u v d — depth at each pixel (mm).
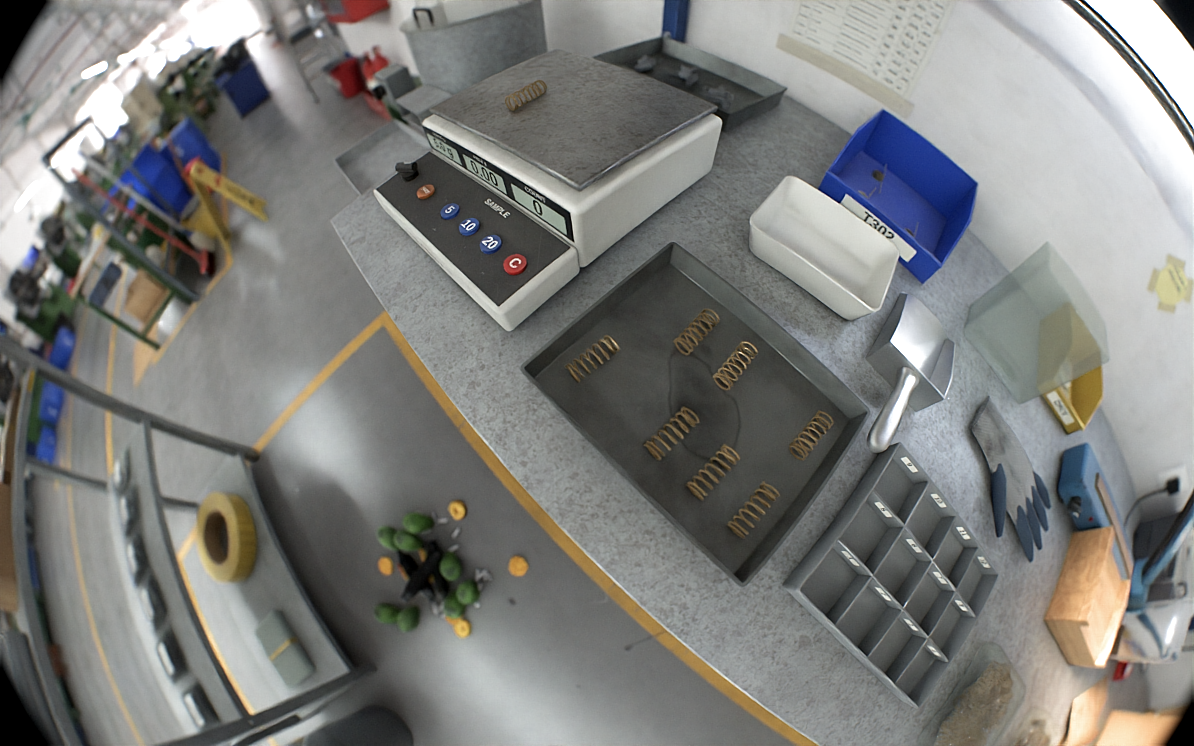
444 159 413
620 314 374
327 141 1898
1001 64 210
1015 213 349
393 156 732
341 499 1055
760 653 254
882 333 353
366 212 451
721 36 555
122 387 1230
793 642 255
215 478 942
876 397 337
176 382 1232
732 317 371
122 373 1274
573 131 327
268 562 846
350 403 1183
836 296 346
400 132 775
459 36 525
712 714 802
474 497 1069
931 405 331
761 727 768
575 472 319
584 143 319
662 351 358
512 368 356
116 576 736
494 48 577
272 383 1218
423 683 836
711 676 854
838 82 468
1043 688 152
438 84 638
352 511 1041
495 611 941
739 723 781
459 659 877
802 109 543
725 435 327
